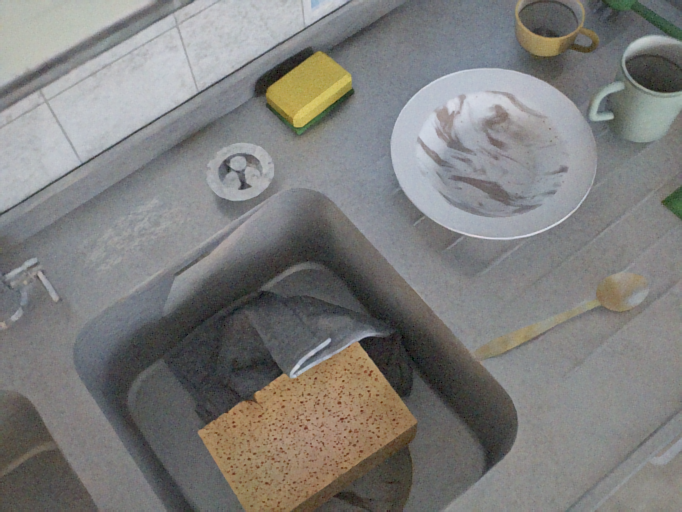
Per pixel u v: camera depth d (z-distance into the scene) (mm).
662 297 822
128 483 756
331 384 828
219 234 879
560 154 873
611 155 905
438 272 845
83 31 342
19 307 833
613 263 843
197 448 931
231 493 906
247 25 883
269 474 789
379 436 802
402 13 1013
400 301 886
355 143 925
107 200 901
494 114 915
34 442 928
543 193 856
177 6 407
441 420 936
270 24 906
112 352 901
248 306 954
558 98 895
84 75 785
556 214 828
